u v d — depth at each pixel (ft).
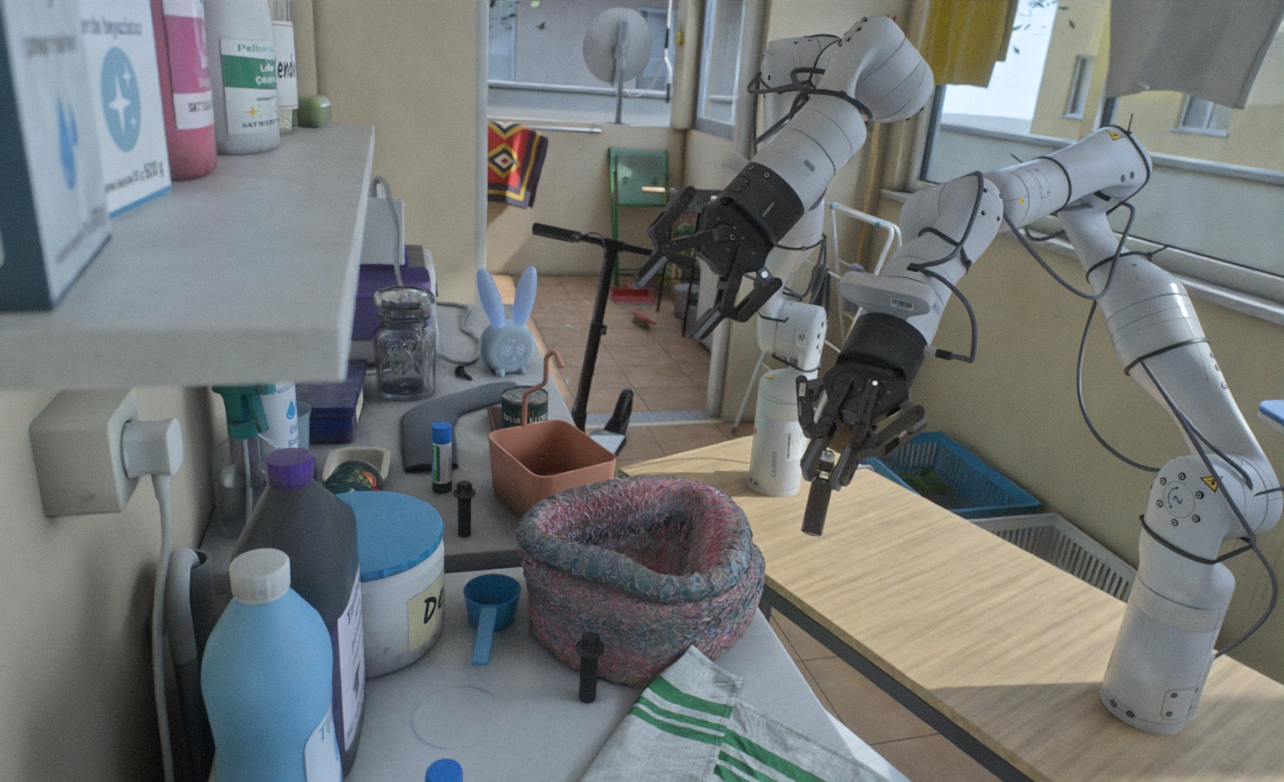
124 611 2.383
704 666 2.777
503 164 17.553
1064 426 8.343
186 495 3.107
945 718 3.357
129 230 1.151
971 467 9.528
